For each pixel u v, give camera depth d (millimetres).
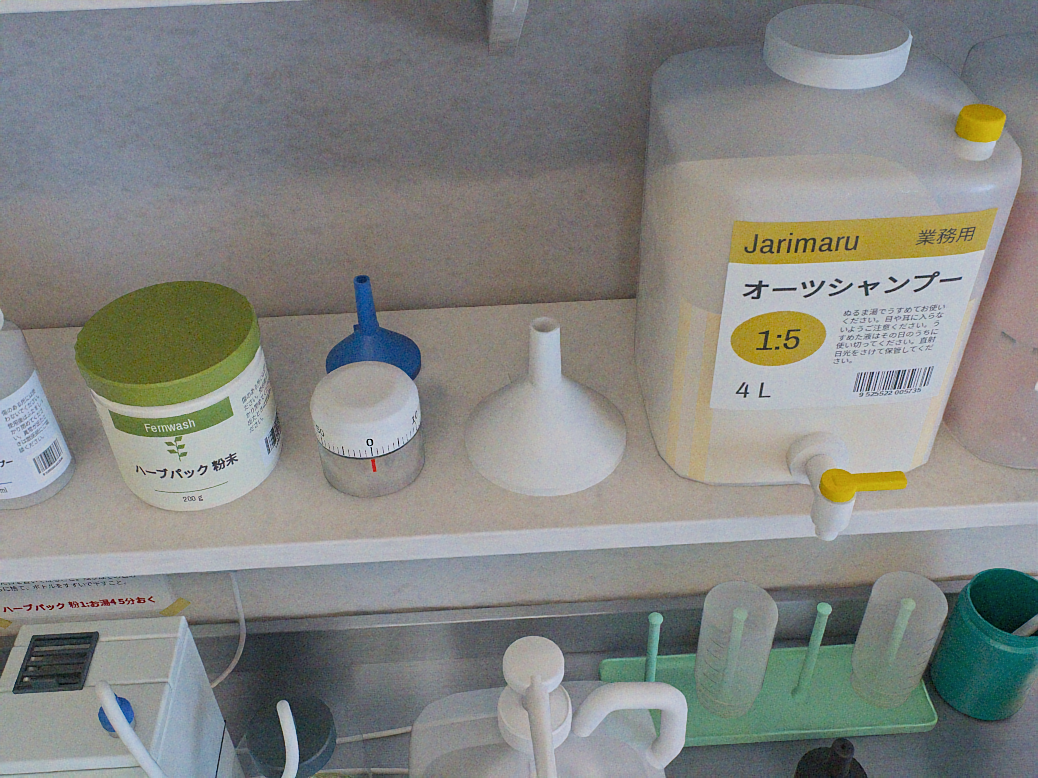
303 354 709
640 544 595
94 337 567
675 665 987
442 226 711
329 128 659
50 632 684
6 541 586
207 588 946
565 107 659
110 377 540
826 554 962
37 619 962
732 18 627
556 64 640
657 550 945
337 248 718
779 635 1005
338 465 589
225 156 668
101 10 604
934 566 982
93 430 655
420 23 619
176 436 559
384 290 743
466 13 616
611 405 645
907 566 980
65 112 643
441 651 993
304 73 635
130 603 952
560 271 740
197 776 701
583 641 995
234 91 640
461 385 680
